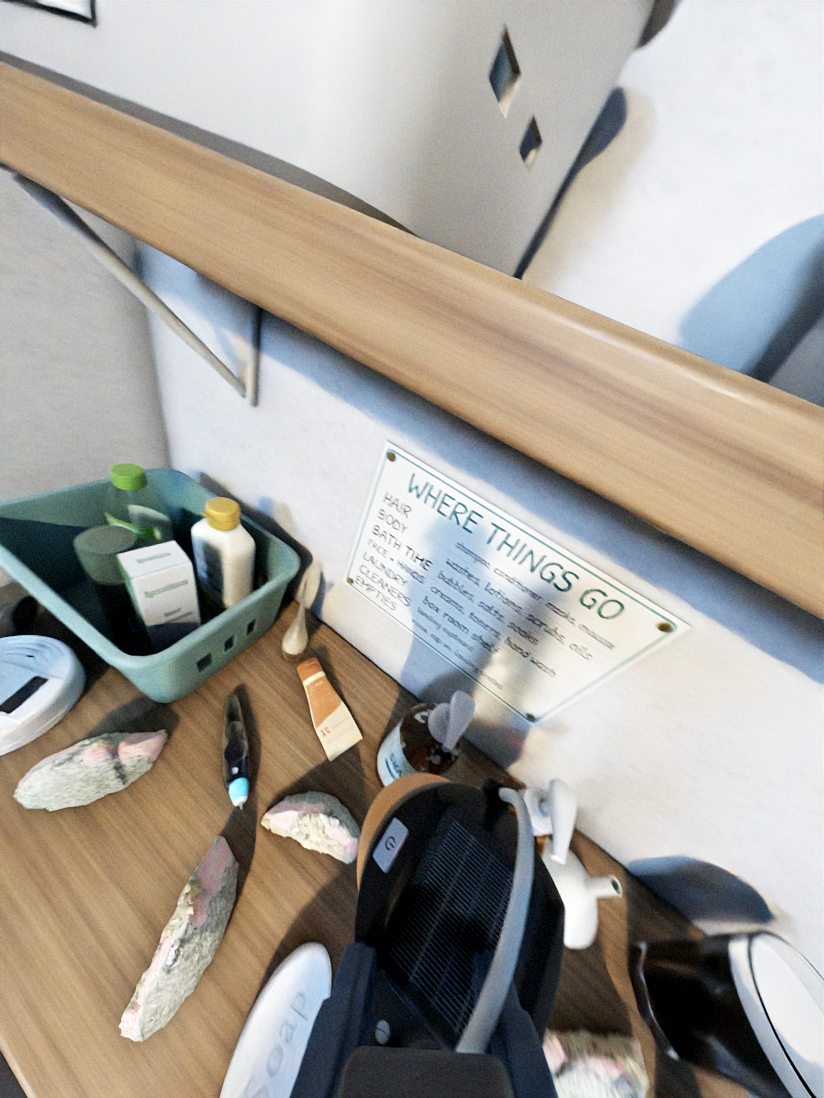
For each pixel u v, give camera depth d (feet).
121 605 1.110
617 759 1.071
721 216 0.506
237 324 1.042
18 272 0.992
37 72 0.367
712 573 0.715
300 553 1.484
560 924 0.375
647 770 1.029
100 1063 0.660
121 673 1.168
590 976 1.007
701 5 0.441
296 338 0.997
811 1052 0.761
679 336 0.585
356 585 1.361
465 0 0.216
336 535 1.302
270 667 1.368
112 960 0.748
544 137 0.363
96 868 0.835
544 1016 0.345
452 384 0.185
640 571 0.787
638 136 0.514
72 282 1.093
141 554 0.911
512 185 0.374
